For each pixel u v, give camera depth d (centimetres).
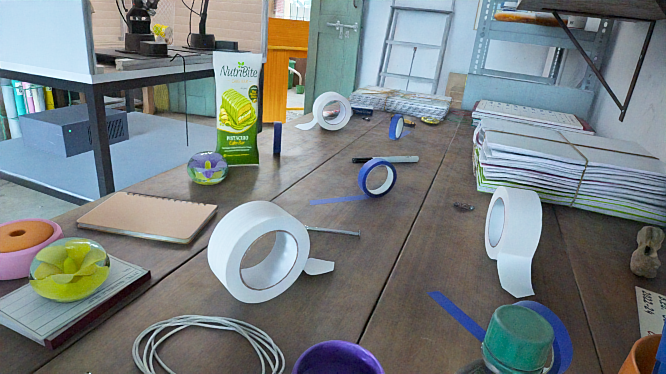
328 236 48.9
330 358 29.8
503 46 286.3
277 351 31.3
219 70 61.2
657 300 41.7
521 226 42.3
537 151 61.9
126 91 295.5
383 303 38.0
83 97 282.0
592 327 37.0
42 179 176.6
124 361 28.8
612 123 110.4
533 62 282.3
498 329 20.2
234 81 62.2
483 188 67.5
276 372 29.4
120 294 34.6
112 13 272.1
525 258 43.5
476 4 283.8
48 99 276.4
